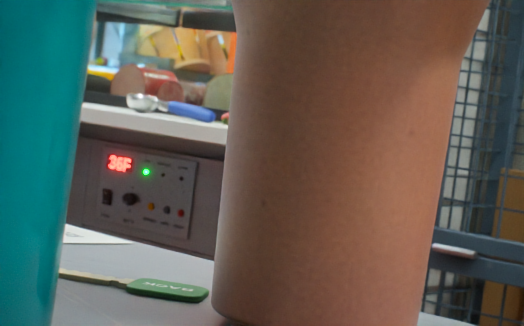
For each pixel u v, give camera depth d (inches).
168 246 90.25
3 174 8.81
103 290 14.35
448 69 12.48
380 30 11.88
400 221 12.28
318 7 11.87
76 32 9.33
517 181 77.45
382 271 12.25
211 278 16.42
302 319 12.14
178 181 89.68
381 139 12.05
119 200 93.49
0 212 8.83
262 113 12.32
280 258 12.18
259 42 12.40
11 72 8.72
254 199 12.37
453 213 83.54
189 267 17.17
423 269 12.83
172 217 89.89
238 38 12.91
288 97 12.12
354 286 12.14
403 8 11.84
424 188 12.48
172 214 89.91
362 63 11.93
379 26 11.86
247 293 12.40
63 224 9.80
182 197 89.35
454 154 82.54
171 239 90.07
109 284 14.70
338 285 12.11
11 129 8.80
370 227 12.12
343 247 12.08
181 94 95.39
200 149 89.60
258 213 12.33
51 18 8.97
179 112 83.25
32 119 8.96
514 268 65.35
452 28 12.25
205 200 88.13
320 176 12.03
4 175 8.81
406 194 12.28
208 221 87.85
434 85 12.31
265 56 12.32
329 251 12.07
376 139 12.03
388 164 12.11
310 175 12.05
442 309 84.14
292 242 12.13
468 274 67.11
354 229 12.08
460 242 67.53
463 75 82.12
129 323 12.58
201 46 202.27
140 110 85.54
